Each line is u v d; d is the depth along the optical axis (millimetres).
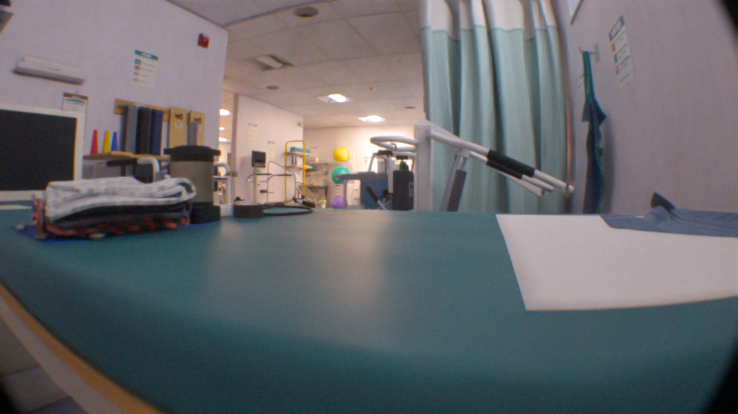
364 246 292
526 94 2457
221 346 111
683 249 206
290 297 154
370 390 92
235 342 111
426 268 213
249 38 3855
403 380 91
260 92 6480
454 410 84
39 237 227
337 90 6469
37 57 1557
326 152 10946
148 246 251
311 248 279
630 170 1277
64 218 236
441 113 2713
